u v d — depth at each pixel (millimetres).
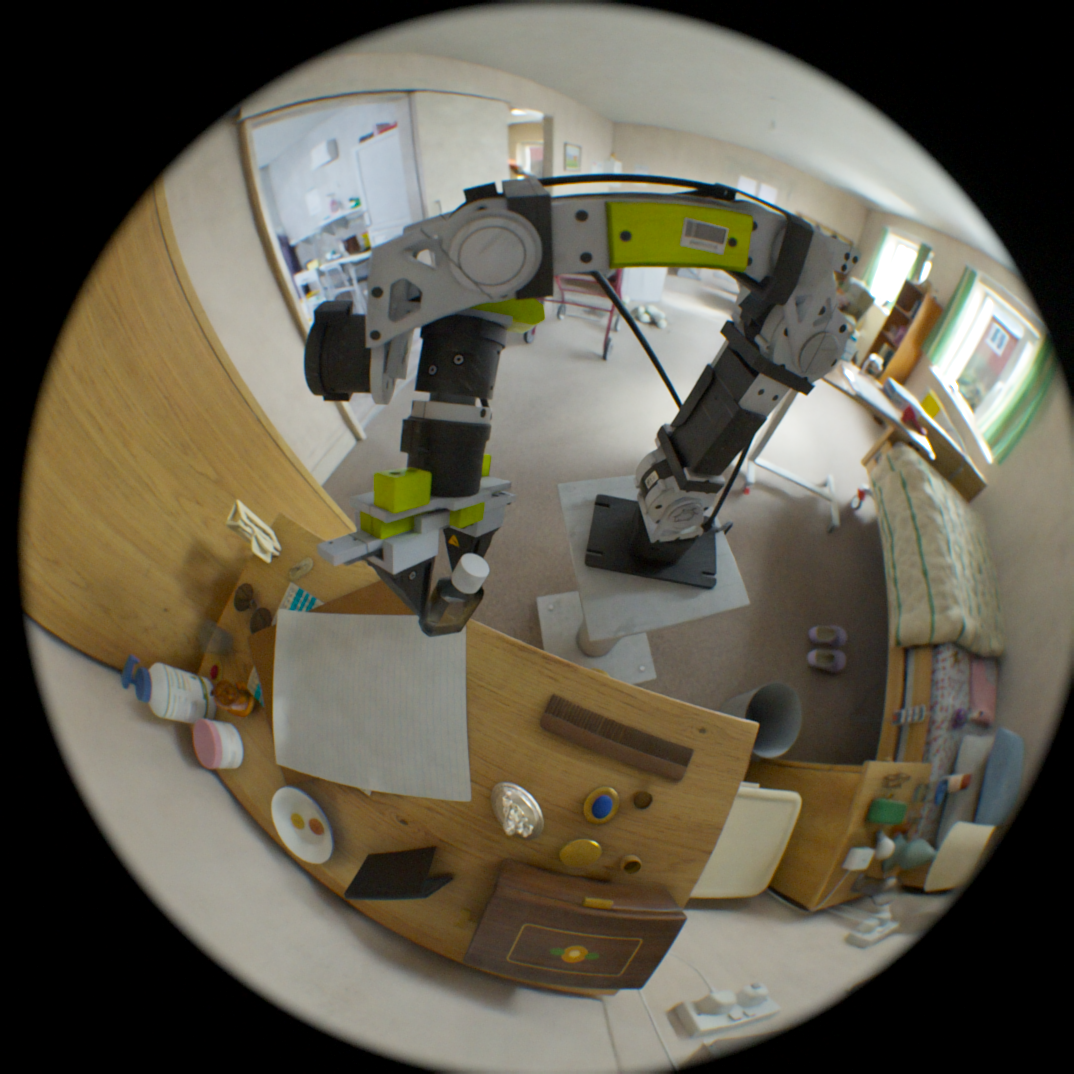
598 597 466
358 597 374
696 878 218
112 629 150
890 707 703
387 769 279
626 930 147
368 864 204
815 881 309
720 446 265
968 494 874
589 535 501
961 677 464
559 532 1413
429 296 127
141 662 211
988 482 705
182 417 250
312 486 601
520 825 245
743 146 1562
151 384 167
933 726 457
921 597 695
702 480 307
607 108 1375
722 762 289
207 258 363
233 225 363
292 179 953
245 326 730
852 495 1567
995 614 475
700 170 2276
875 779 386
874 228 1344
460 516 219
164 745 167
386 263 105
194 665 346
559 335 2222
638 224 106
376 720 304
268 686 306
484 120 863
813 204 1831
